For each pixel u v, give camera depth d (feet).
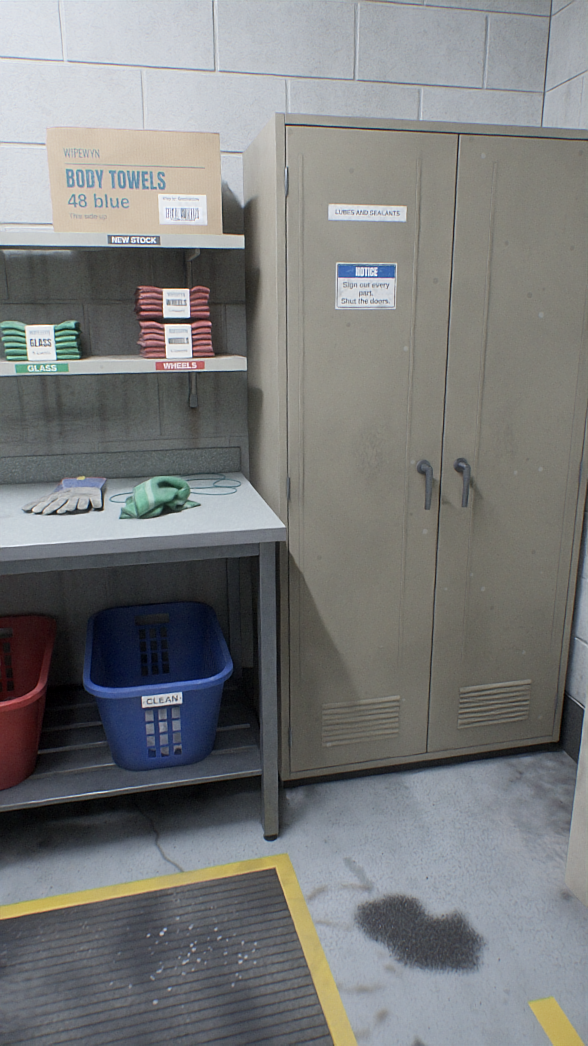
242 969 5.300
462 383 6.499
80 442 7.388
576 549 7.240
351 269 6.011
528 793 7.254
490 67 7.288
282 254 5.858
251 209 6.718
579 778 5.797
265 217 6.151
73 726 7.200
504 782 7.426
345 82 7.038
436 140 5.887
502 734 7.654
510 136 6.038
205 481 7.309
